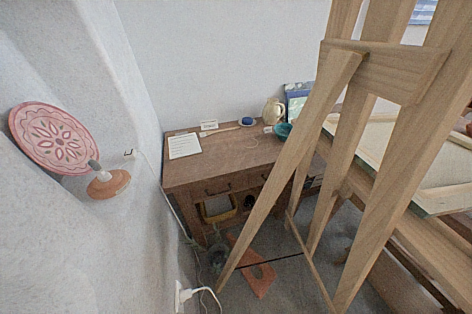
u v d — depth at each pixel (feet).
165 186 1.912
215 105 2.938
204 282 3.003
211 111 2.986
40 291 0.545
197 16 2.088
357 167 1.130
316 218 1.671
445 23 0.411
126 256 0.972
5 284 0.463
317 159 3.314
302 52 2.850
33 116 1.068
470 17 0.371
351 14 0.680
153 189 1.734
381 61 0.544
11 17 1.024
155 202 1.709
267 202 1.127
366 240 0.970
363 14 2.782
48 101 1.308
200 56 2.379
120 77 1.500
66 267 0.590
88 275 0.672
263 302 2.785
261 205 1.217
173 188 1.935
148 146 1.901
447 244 0.727
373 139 1.335
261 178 2.583
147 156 1.773
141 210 1.319
